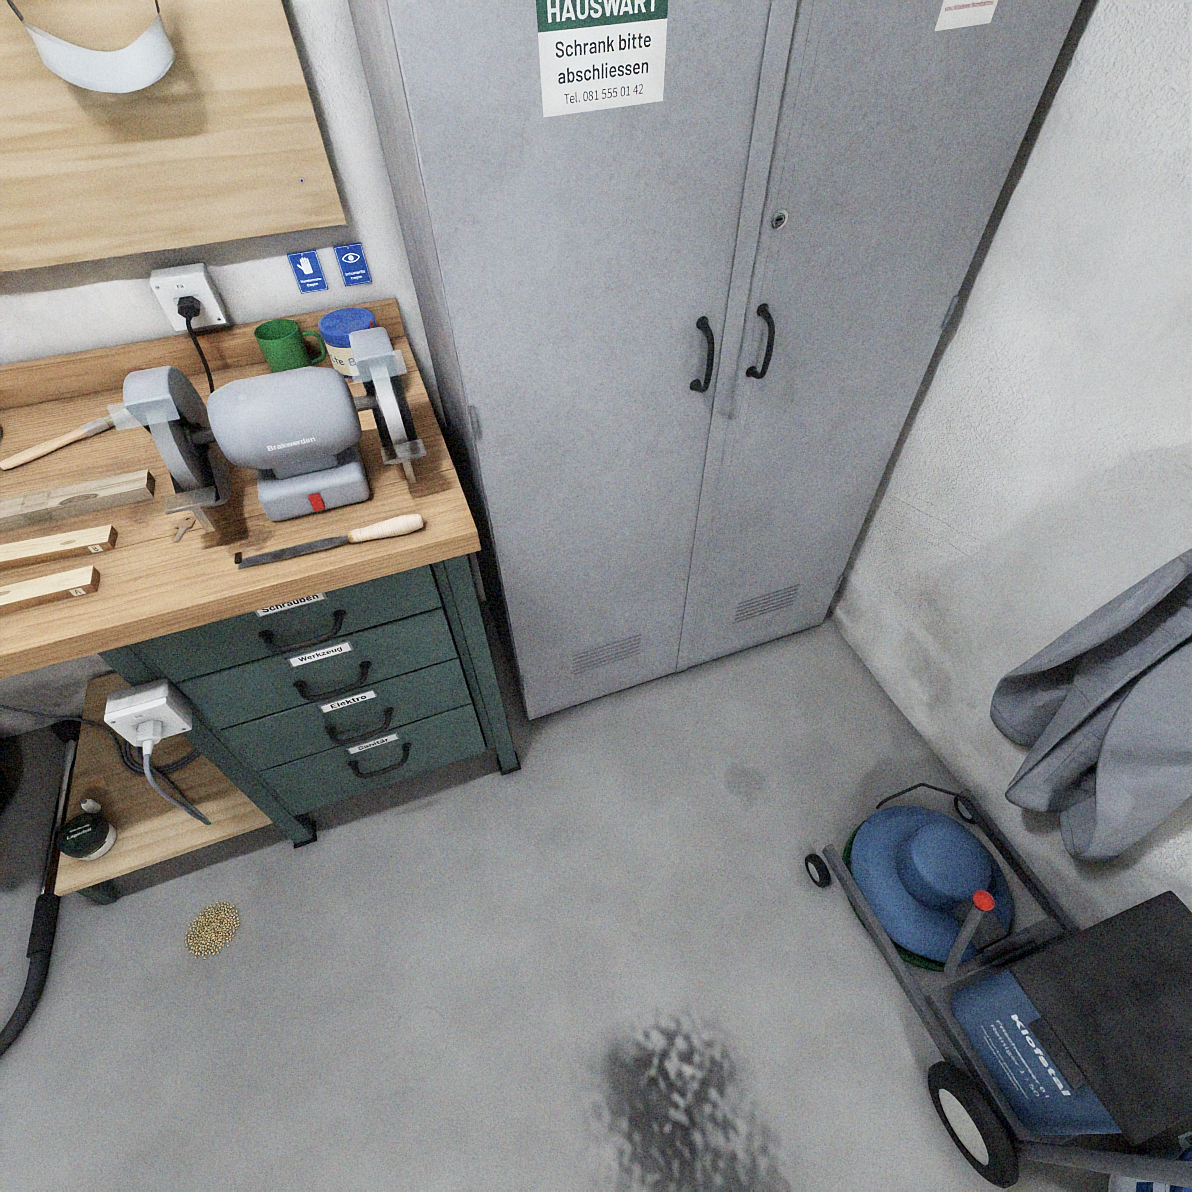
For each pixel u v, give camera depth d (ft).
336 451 3.136
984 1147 3.637
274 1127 4.044
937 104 3.034
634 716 5.776
